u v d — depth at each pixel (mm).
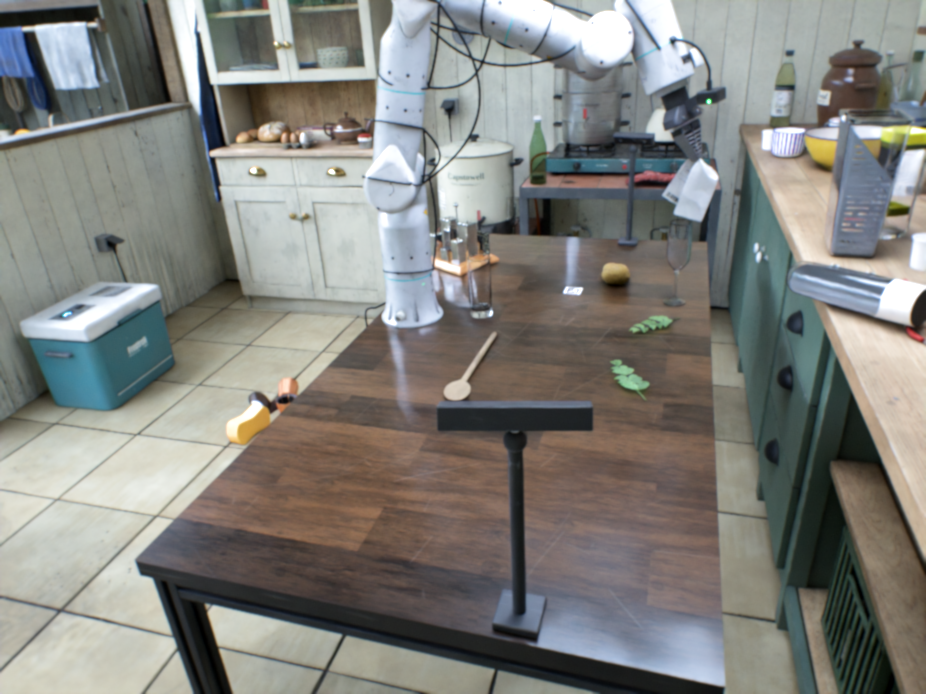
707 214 3170
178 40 3546
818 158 2118
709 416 1273
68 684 1639
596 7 2947
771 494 1772
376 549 1004
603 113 2836
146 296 2926
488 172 2947
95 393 2763
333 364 1547
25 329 2689
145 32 3645
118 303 2811
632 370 1424
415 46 1378
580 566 952
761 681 1547
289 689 1594
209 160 3386
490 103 3253
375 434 1279
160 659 1689
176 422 2698
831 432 1401
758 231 2390
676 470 1133
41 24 3818
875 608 1098
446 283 1968
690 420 1264
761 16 2796
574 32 1400
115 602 1866
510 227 3131
